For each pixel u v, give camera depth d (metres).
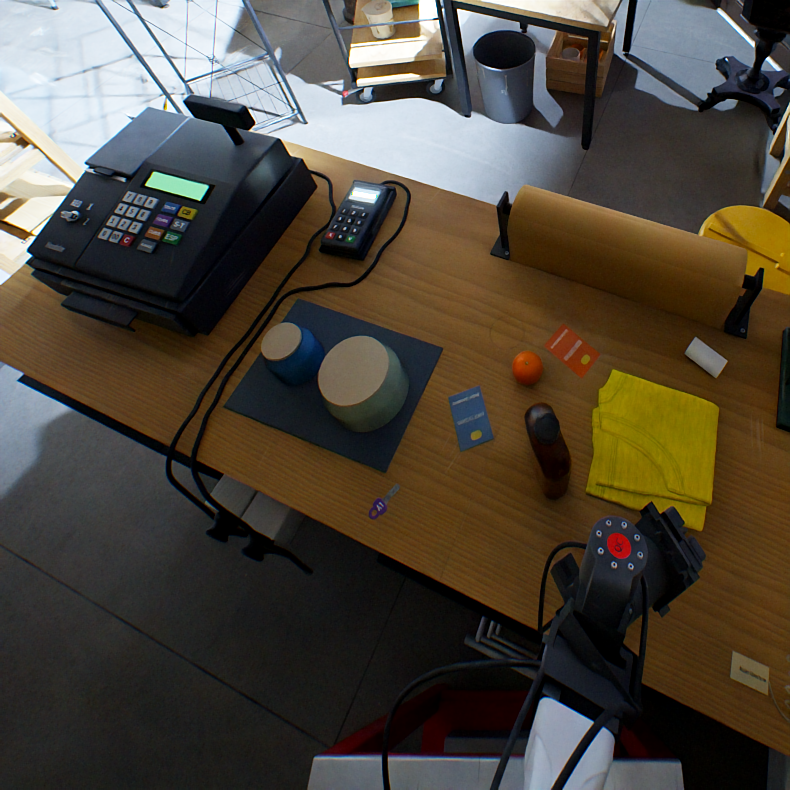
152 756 1.211
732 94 2.557
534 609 0.679
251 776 1.191
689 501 0.747
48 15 3.189
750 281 0.848
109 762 1.205
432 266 1.009
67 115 2.613
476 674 1.300
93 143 2.487
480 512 0.748
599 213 0.885
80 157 2.429
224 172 0.935
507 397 0.851
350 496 0.761
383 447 0.799
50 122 2.580
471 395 0.851
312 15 3.189
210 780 1.187
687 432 0.801
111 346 0.906
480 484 0.771
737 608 0.679
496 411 0.837
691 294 0.850
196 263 0.862
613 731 0.417
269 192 0.997
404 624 1.361
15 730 1.238
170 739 1.228
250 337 0.917
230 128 0.947
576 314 0.945
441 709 1.156
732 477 0.777
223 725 1.243
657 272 0.847
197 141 0.985
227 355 0.888
